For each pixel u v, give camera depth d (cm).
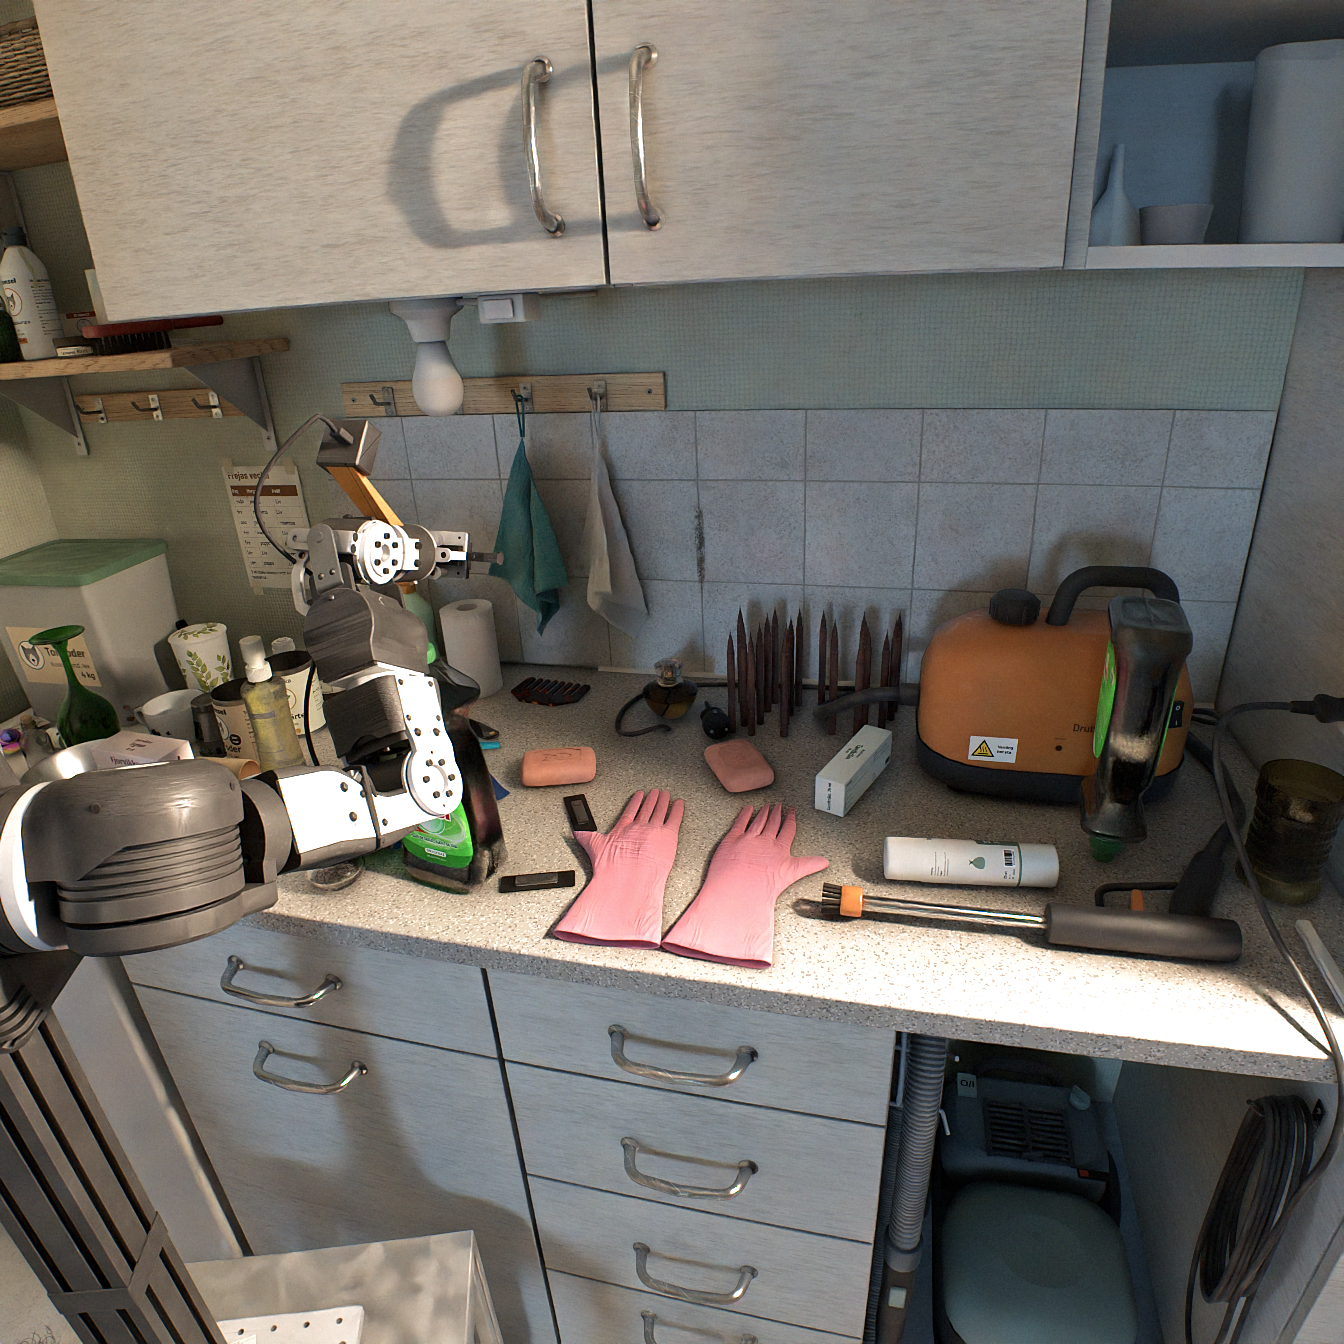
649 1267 98.5
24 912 44.0
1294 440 94.3
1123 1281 108.1
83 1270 58.4
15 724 138.2
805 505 117.1
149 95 81.1
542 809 99.9
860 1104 78.8
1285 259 66.4
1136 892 77.9
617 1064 79.0
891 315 105.4
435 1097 94.4
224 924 47.9
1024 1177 124.1
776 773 104.8
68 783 45.5
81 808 43.8
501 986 84.0
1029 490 109.0
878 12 64.8
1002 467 108.7
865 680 110.3
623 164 73.9
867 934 78.4
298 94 77.8
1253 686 102.5
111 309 91.9
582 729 117.5
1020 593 95.8
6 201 126.0
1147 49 80.2
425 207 79.4
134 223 87.1
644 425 117.8
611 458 120.9
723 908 80.8
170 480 141.9
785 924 80.2
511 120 74.5
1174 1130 116.6
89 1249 57.6
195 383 133.1
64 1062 56.6
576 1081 87.2
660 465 119.6
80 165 85.8
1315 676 87.3
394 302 92.9
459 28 72.3
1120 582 91.3
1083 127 66.2
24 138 104.6
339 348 124.8
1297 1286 79.3
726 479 118.2
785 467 115.5
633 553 126.0
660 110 71.4
